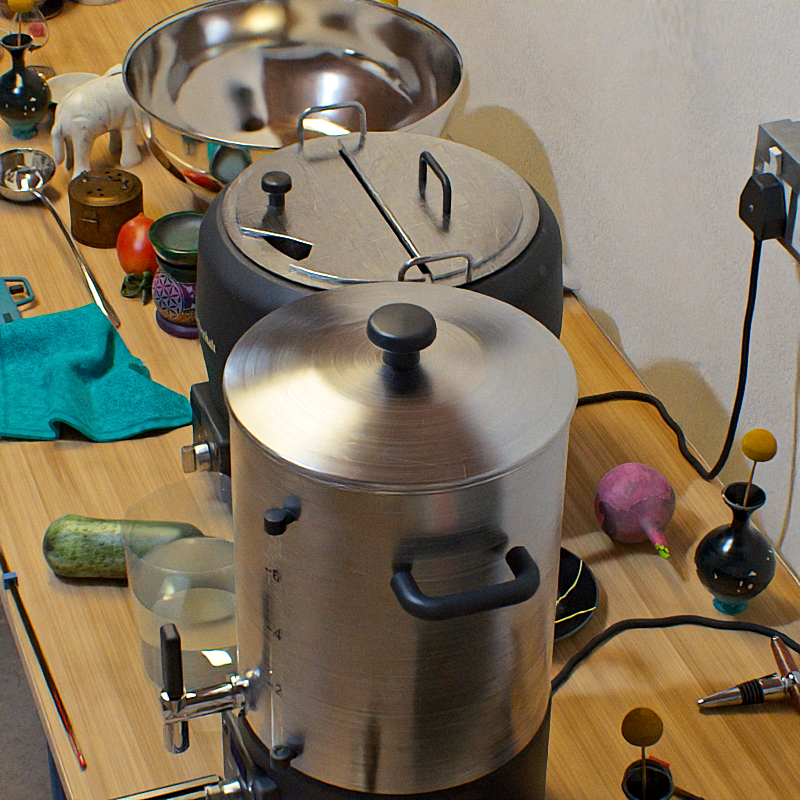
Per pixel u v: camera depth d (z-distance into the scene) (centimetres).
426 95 243.2
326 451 140.6
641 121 225.1
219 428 196.8
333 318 151.7
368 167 197.8
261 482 144.4
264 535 146.8
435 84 242.0
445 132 230.8
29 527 199.6
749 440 183.4
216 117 246.7
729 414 218.3
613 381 219.7
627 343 239.3
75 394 211.2
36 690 182.3
